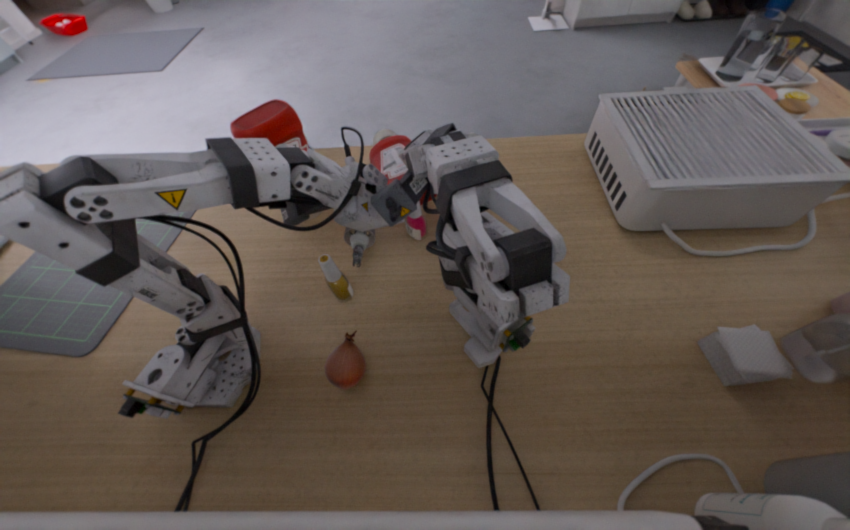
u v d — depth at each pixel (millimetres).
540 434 325
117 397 372
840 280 400
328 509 300
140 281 242
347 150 353
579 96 2047
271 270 462
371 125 2003
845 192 480
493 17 2851
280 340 400
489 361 356
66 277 474
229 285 452
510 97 2089
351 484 310
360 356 346
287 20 3112
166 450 337
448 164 252
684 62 1310
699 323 380
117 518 101
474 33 2684
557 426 328
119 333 419
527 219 225
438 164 251
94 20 3456
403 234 486
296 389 365
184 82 2493
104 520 101
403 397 353
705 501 275
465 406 344
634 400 337
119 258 221
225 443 337
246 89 2368
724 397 334
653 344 369
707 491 291
